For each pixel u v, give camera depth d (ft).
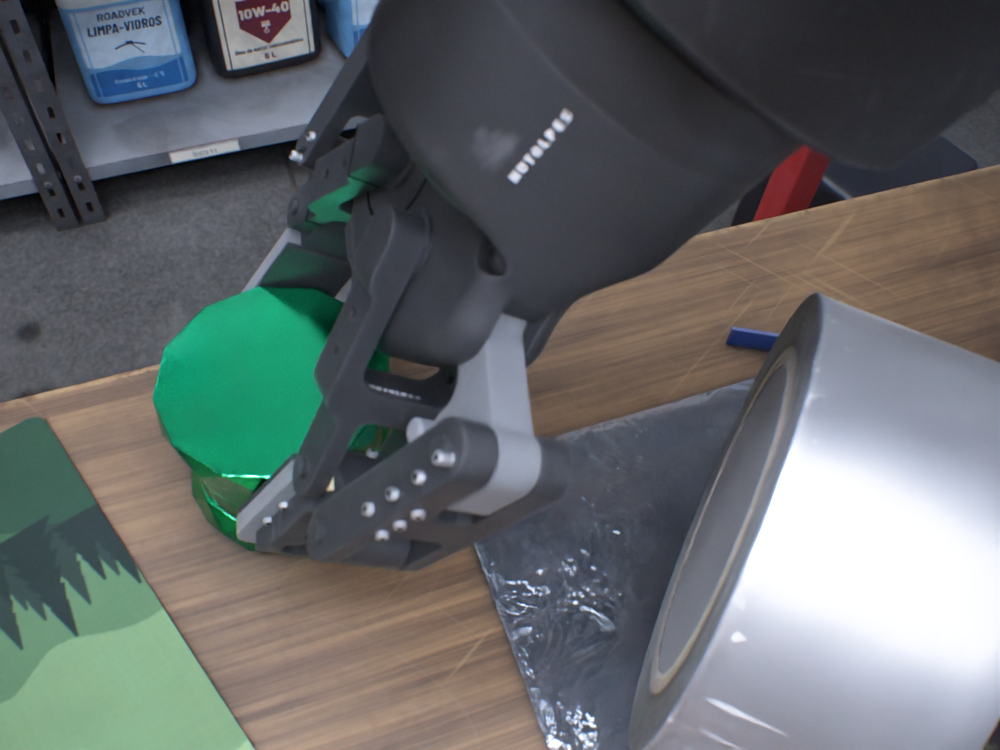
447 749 0.780
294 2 4.933
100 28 4.605
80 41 4.635
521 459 0.520
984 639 0.494
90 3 4.480
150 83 4.963
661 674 0.664
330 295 0.876
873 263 1.133
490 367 0.543
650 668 0.740
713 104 0.431
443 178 0.493
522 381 0.554
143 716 0.776
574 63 0.429
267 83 5.165
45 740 0.759
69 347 4.536
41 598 0.829
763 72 0.370
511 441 0.521
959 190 1.220
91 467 0.913
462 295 0.543
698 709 0.546
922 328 1.077
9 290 4.719
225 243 4.981
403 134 0.497
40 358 4.489
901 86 0.380
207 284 4.812
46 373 4.441
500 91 0.453
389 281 0.591
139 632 0.817
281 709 0.791
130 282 4.792
